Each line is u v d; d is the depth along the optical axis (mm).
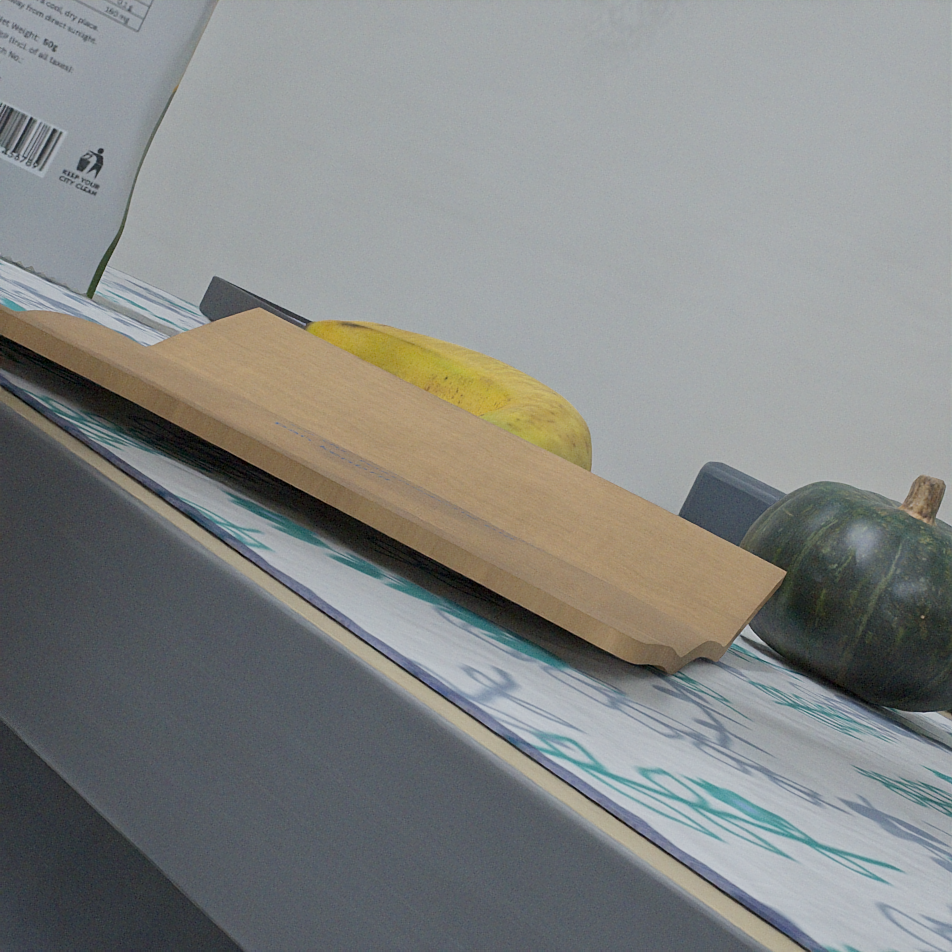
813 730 476
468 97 1494
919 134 1220
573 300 1368
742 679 513
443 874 272
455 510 486
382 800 283
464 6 1526
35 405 384
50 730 335
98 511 344
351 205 1547
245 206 1632
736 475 866
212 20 1735
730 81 1331
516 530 532
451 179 1481
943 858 373
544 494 559
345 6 1621
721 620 529
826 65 1282
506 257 1421
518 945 260
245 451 391
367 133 1558
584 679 377
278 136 1630
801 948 246
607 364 1331
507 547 469
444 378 777
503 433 589
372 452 542
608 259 1357
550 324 1375
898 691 598
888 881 319
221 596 317
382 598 354
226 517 358
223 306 935
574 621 379
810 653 600
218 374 550
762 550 607
